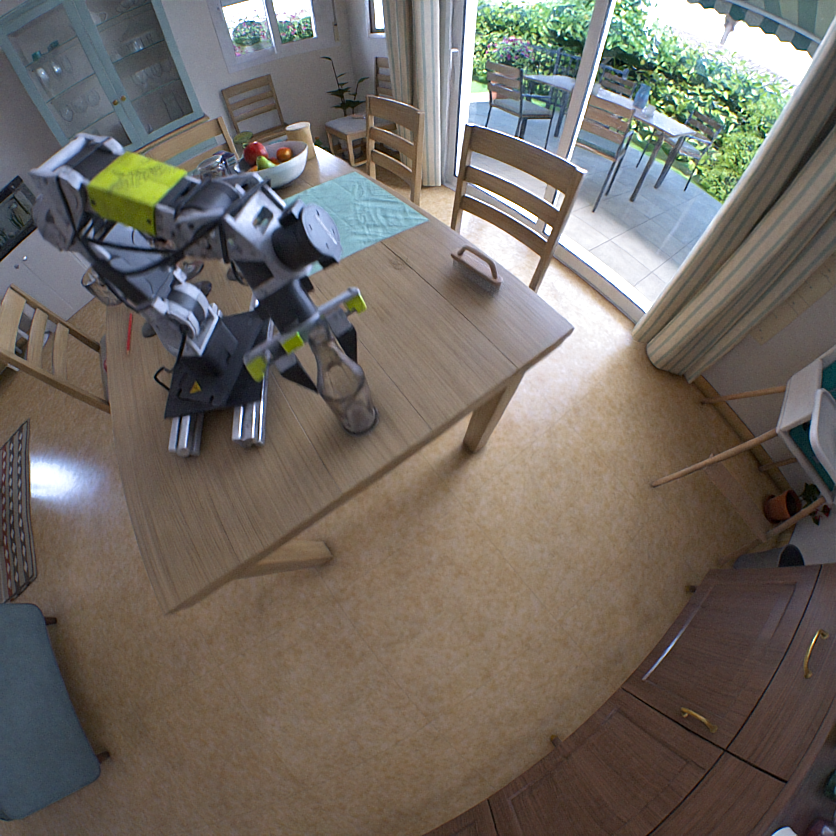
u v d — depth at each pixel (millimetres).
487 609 993
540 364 1426
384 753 752
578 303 1605
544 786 532
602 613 966
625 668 863
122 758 576
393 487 1185
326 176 856
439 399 510
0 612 527
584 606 982
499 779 698
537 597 1006
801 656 329
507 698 847
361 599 1006
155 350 561
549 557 1068
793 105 334
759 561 852
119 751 589
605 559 1054
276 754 719
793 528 966
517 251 1782
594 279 1637
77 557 964
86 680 712
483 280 623
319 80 1841
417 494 1174
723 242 820
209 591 408
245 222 233
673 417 1312
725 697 420
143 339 576
